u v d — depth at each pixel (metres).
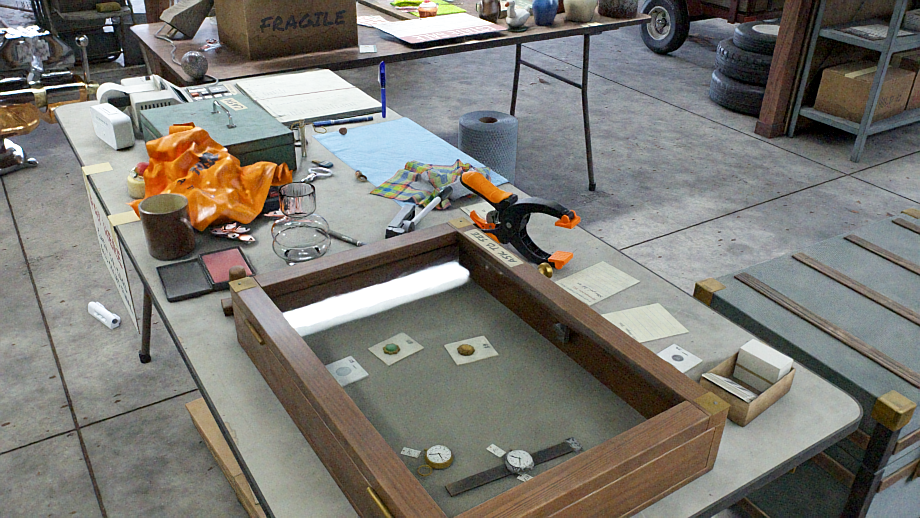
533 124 4.109
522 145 3.847
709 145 3.914
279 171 1.544
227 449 1.886
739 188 3.470
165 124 1.667
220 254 1.347
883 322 1.652
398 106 4.301
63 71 3.529
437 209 1.551
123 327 2.437
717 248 2.983
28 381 2.199
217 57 2.435
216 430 1.942
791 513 1.690
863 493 1.509
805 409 1.054
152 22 2.824
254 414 1.018
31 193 3.244
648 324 1.218
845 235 1.994
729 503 0.923
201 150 1.524
